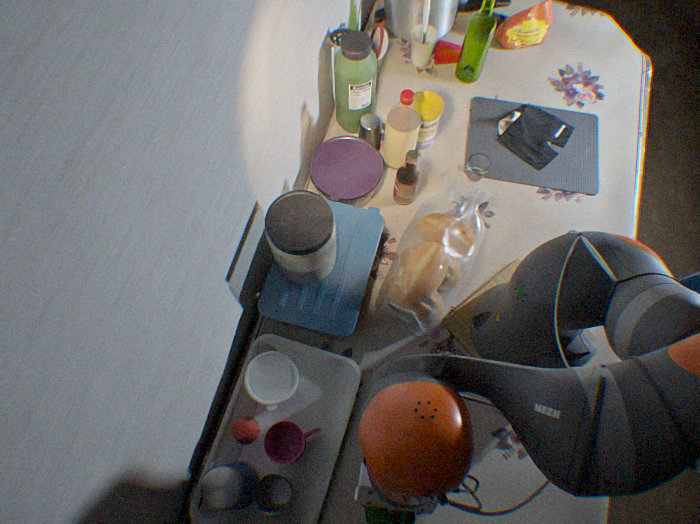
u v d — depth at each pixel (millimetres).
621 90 1550
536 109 1518
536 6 1516
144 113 584
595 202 1409
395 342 1264
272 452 1146
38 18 403
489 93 1546
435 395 563
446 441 519
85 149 502
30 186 444
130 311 677
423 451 513
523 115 1480
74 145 485
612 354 1243
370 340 1266
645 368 530
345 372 1233
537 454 548
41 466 571
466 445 527
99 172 533
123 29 508
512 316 1023
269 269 1221
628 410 508
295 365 1164
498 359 1190
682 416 491
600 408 515
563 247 879
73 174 495
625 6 2759
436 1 1465
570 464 514
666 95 2536
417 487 530
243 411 1194
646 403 506
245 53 812
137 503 876
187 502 1111
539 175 1437
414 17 1518
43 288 496
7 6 372
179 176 709
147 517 941
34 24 401
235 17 743
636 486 510
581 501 1127
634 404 509
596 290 844
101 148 526
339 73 1282
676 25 2710
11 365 480
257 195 1066
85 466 668
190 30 632
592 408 517
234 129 853
